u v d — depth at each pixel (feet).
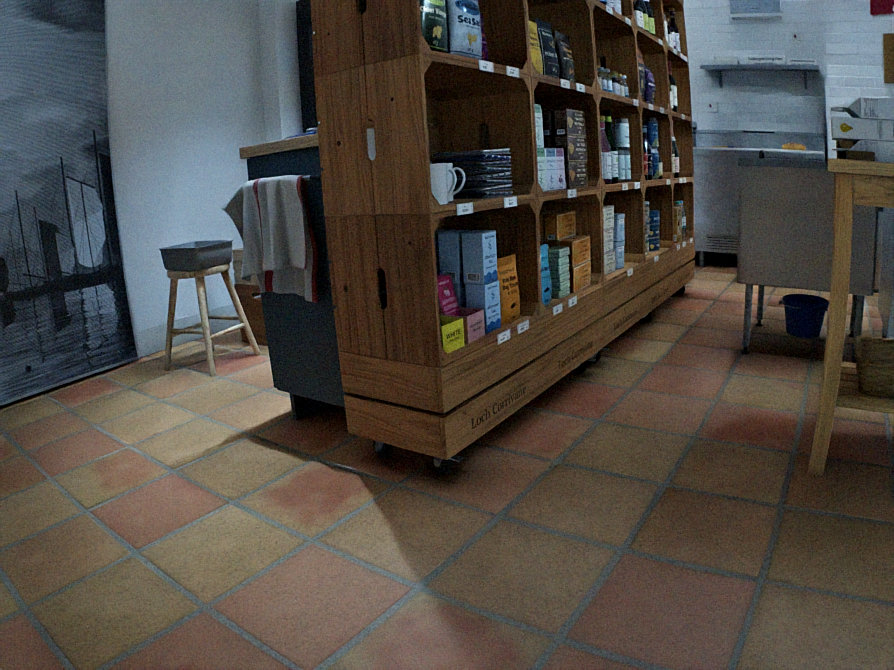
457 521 4.497
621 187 7.473
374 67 4.239
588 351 7.020
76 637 3.108
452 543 4.220
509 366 5.480
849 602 3.006
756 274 7.289
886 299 6.658
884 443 4.848
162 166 9.265
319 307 5.820
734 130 13.224
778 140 12.667
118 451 5.882
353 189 4.654
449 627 3.362
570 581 3.696
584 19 6.373
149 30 8.524
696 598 3.364
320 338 5.925
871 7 9.835
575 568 3.824
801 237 6.813
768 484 4.531
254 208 5.726
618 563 3.824
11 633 3.066
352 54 4.321
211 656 3.088
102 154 8.085
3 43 6.439
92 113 7.806
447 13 4.484
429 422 4.816
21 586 3.540
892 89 10.122
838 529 3.753
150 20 8.491
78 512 4.629
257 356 9.041
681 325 9.320
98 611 3.384
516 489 4.904
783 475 4.629
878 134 3.770
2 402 7.164
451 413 4.796
